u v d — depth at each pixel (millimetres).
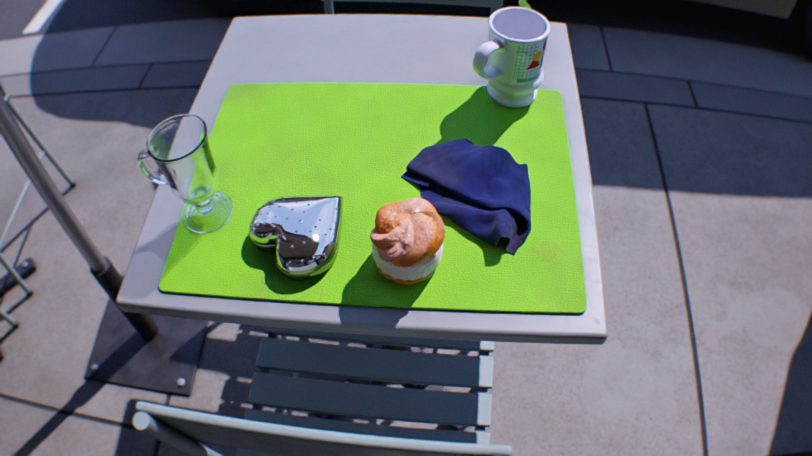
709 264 1586
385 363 972
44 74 2220
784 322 1462
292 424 913
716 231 1651
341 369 967
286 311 708
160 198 816
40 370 1443
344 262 741
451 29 1015
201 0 2245
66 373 1440
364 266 737
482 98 903
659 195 1734
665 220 1680
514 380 1421
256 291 720
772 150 1838
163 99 2057
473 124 871
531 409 1376
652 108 1955
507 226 729
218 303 716
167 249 764
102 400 1398
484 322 693
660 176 1777
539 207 781
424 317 699
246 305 714
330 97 914
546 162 825
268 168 834
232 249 756
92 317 1543
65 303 1569
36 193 1823
